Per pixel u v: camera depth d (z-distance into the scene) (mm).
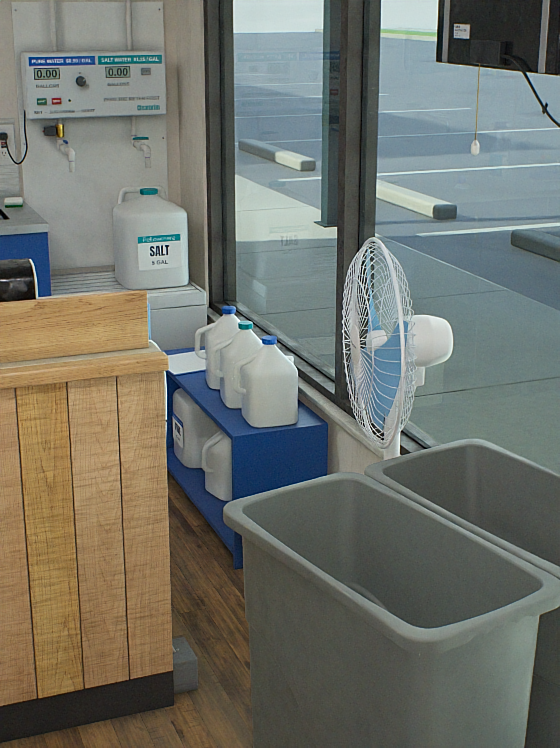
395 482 1958
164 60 4503
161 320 4379
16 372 2445
